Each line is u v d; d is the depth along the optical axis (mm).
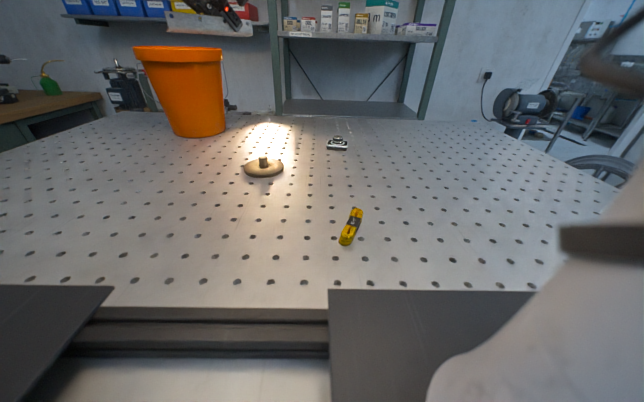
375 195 573
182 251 403
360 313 271
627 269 83
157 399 237
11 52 1479
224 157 731
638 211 84
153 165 670
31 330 244
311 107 1405
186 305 322
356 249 420
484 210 534
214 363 265
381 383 215
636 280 80
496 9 1351
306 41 1440
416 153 808
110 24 1398
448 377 197
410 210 525
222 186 586
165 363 264
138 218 473
